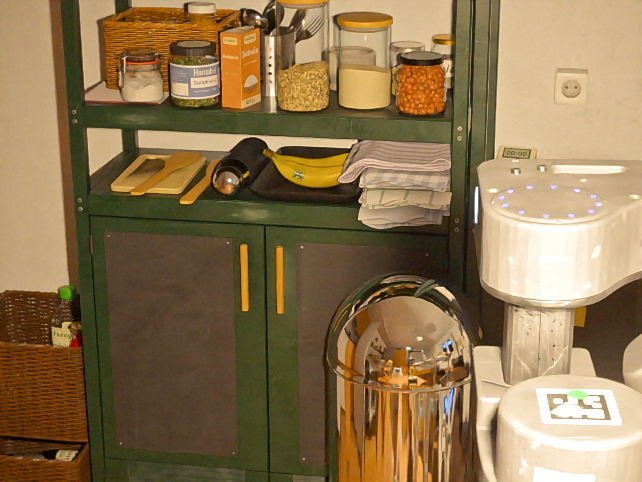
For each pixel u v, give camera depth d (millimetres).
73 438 3080
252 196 2801
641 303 2685
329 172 2814
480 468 771
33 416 3081
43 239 3288
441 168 2682
